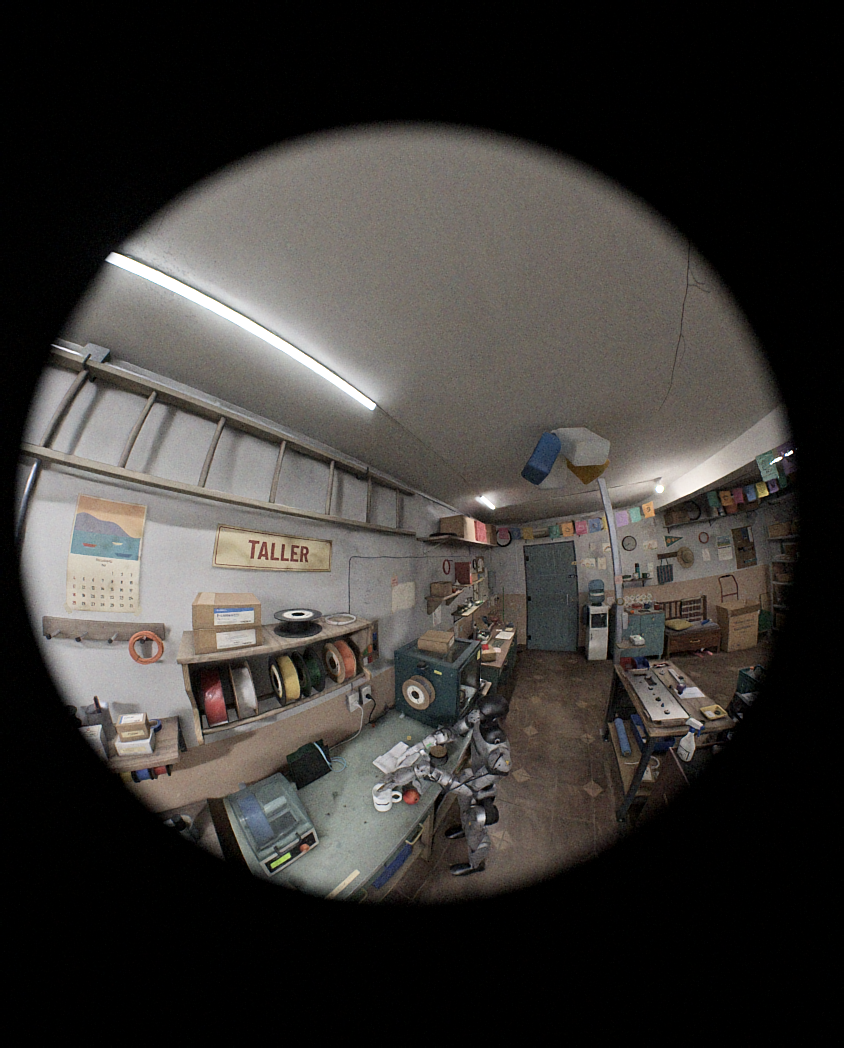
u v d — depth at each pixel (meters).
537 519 3.413
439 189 0.123
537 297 0.318
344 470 1.162
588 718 1.098
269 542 0.746
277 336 0.420
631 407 0.598
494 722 0.563
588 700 1.341
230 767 0.315
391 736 0.793
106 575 0.243
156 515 0.407
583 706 1.285
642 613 1.746
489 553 3.674
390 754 0.656
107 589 0.237
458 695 0.841
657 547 1.999
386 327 0.452
